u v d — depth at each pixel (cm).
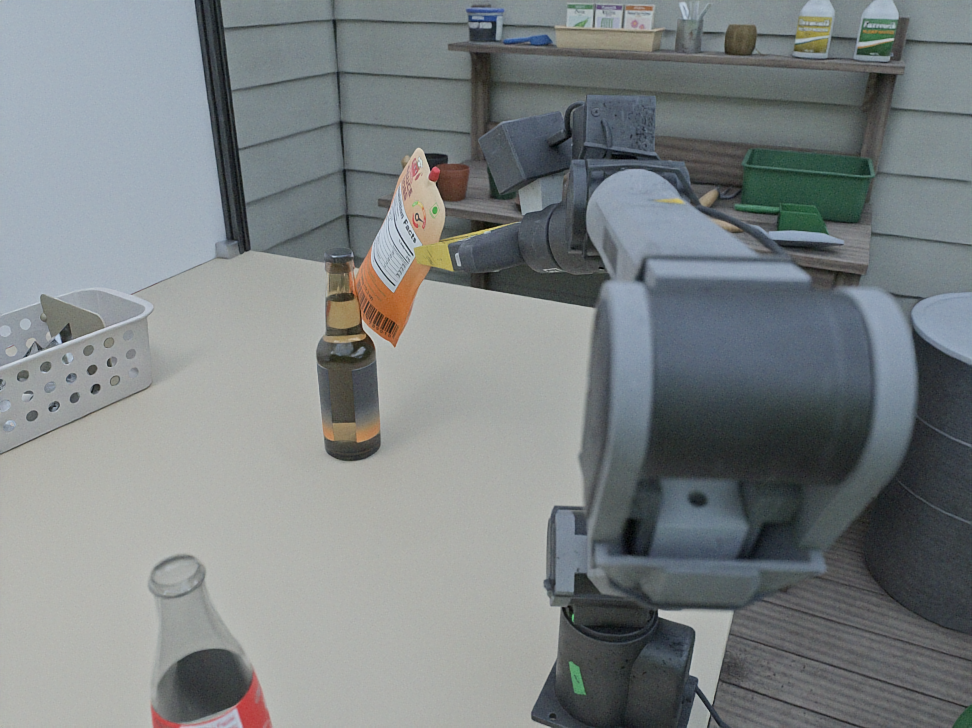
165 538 70.8
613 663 49.9
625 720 52.4
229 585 65.4
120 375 92.2
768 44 192.6
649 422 21.5
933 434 168.4
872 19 168.9
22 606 62.9
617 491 23.8
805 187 174.7
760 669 169.3
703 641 60.2
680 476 23.3
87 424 88.5
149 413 90.9
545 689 55.4
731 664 170.4
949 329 169.3
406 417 90.4
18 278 106.1
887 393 21.1
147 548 69.5
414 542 70.6
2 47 97.9
